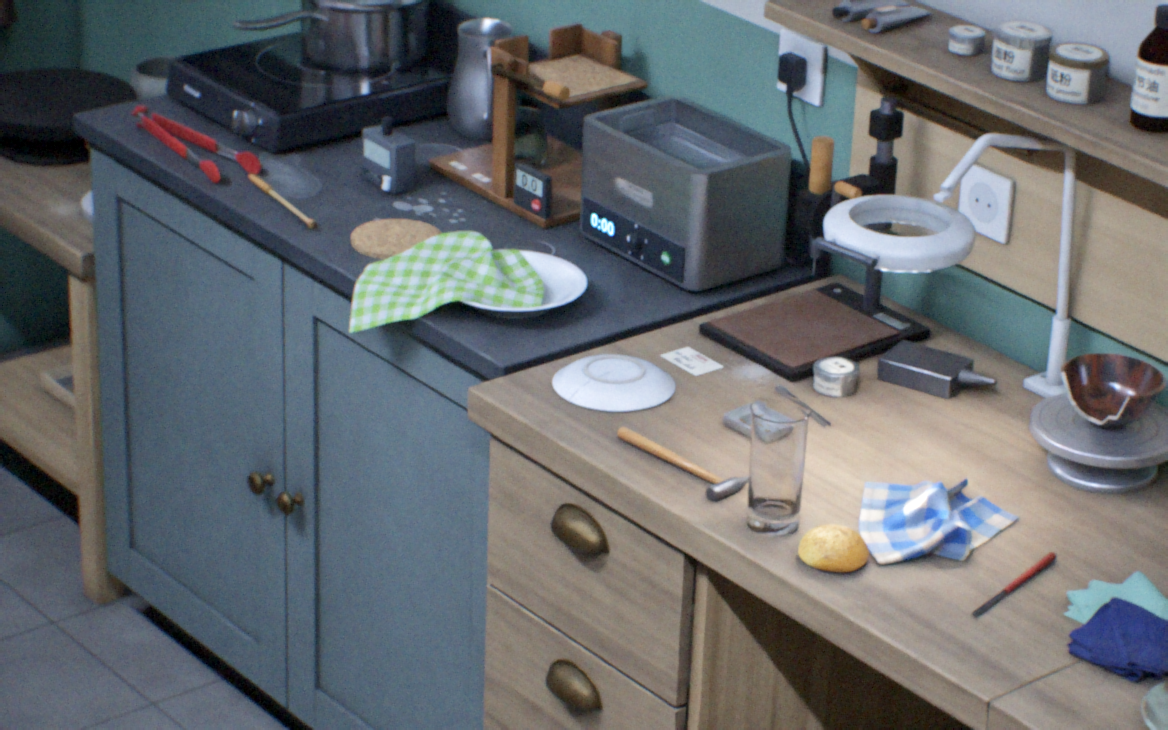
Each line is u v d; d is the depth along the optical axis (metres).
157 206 4.339
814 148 3.737
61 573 4.938
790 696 3.635
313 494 4.209
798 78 3.980
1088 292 3.681
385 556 4.118
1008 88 3.530
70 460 4.907
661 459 3.531
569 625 3.661
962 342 3.872
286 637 4.375
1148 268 3.595
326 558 4.242
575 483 3.553
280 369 4.190
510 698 3.805
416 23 4.471
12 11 5.268
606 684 3.633
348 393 4.084
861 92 3.902
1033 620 3.240
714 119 4.062
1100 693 3.112
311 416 4.158
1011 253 3.766
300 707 4.393
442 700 4.100
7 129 4.805
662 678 3.540
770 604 3.327
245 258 4.186
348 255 4.013
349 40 4.436
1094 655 3.144
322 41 4.453
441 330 3.820
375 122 4.401
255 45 4.535
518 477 3.664
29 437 4.972
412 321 3.864
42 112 4.845
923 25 3.717
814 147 3.736
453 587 4.005
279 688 4.427
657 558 3.487
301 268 4.079
